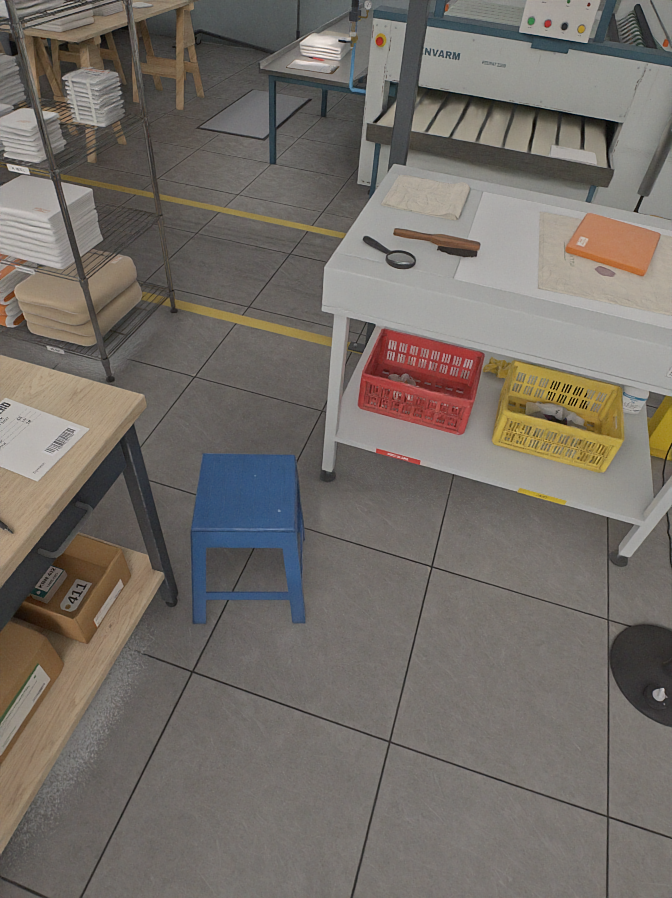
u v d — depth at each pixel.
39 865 1.350
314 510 2.123
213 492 1.579
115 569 1.533
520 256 1.672
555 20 2.936
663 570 2.046
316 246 3.453
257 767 1.531
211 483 1.598
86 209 2.219
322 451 2.325
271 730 1.597
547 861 1.427
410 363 2.353
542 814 1.498
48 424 1.160
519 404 2.210
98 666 1.465
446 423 2.066
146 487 1.410
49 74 4.004
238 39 6.451
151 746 1.548
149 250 3.296
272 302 3.019
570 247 1.688
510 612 1.895
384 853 1.418
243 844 1.410
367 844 1.428
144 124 2.253
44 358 2.594
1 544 0.968
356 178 4.177
